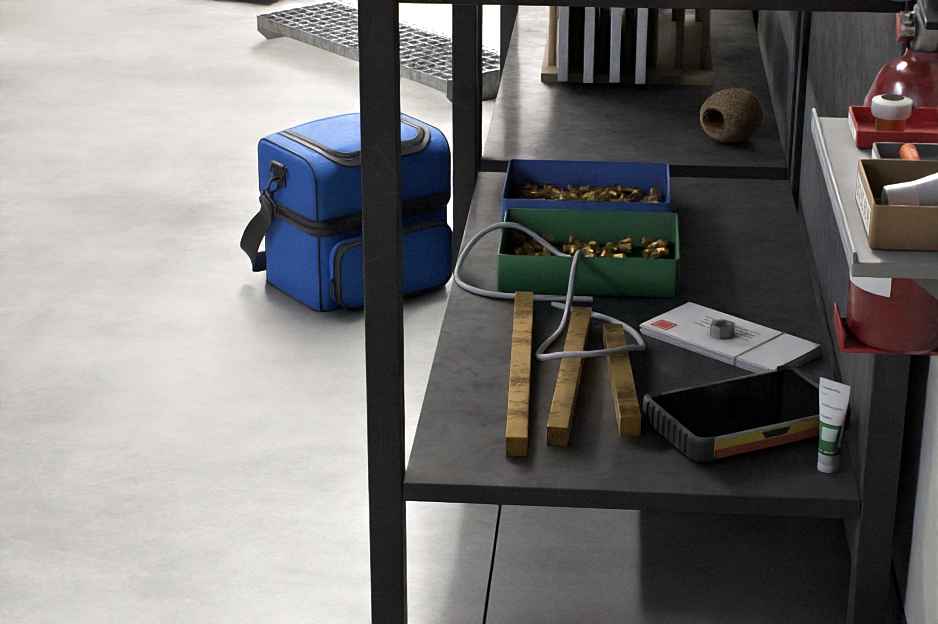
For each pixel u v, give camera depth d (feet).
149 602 8.087
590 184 10.343
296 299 11.146
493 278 9.261
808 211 9.941
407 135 11.024
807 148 10.099
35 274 11.543
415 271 11.121
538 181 10.360
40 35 16.765
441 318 10.916
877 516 7.213
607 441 7.645
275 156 10.940
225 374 10.212
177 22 17.187
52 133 14.142
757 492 7.249
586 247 9.429
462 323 8.750
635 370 8.273
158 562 8.393
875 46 7.511
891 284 6.118
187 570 8.330
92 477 9.128
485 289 9.130
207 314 10.971
